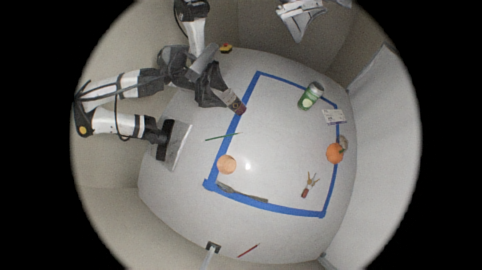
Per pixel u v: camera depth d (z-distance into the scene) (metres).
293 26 0.100
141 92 0.135
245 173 0.342
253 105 0.421
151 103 0.454
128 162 0.346
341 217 0.250
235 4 0.445
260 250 0.239
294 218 0.283
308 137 0.379
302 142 0.373
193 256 0.200
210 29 0.537
